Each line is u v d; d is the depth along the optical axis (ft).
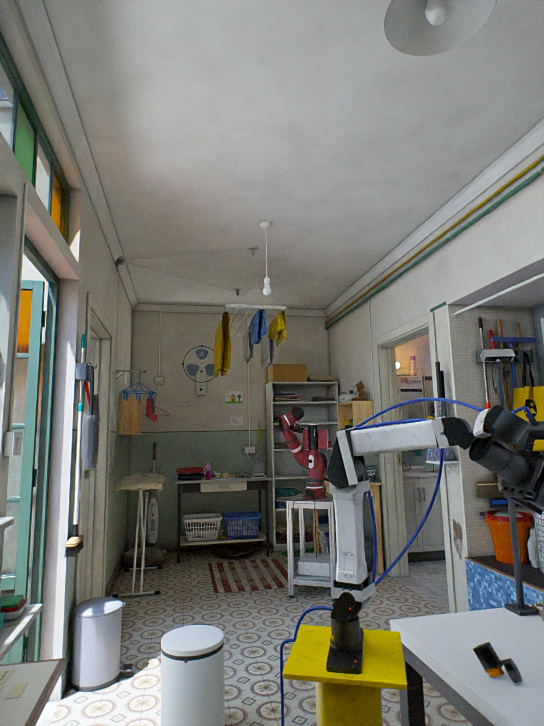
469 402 10.508
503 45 6.194
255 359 18.640
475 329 10.828
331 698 3.102
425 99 7.177
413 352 17.474
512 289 8.850
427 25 4.003
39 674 2.738
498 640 3.677
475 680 3.098
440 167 9.044
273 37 5.998
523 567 9.102
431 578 13.236
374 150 8.454
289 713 6.999
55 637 7.588
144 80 6.681
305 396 18.733
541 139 7.926
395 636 3.520
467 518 10.069
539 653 3.451
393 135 8.036
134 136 7.926
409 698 3.869
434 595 11.871
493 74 6.697
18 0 5.162
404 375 16.886
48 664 2.856
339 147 8.345
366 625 10.118
